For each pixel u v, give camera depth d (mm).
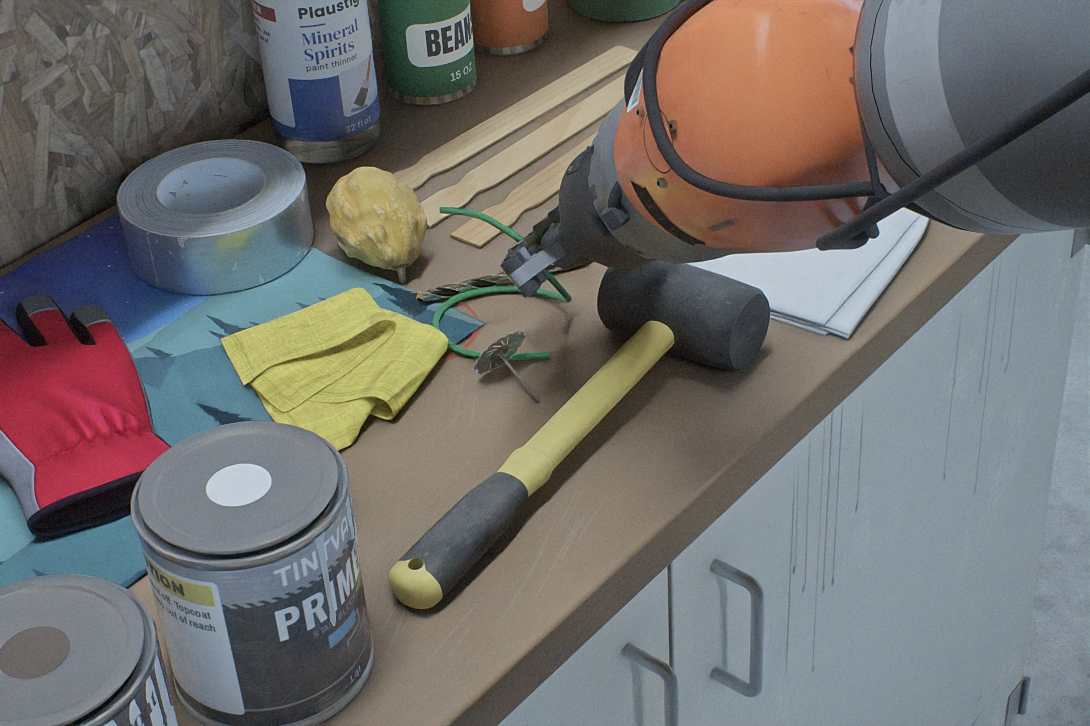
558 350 1197
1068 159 667
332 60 1351
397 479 1101
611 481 1089
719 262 1251
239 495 903
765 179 828
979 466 1520
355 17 1347
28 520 1062
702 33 841
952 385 1406
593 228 1017
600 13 1572
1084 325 2658
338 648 934
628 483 1086
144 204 1275
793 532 1267
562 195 1039
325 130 1382
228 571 873
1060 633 2172
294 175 1296
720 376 1165
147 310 1255
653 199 911
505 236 1311
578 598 1011
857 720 1505
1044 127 663
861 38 732
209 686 928
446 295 1245
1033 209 698
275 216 1255
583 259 1085
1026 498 1649
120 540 1068
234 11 1432
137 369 1176
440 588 1001
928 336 1333
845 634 1415
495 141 1416
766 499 1213
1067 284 1531
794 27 823
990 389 1475
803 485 1252
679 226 909
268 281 1278
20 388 1140
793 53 818
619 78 1485
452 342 1207
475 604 1012
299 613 901
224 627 896
